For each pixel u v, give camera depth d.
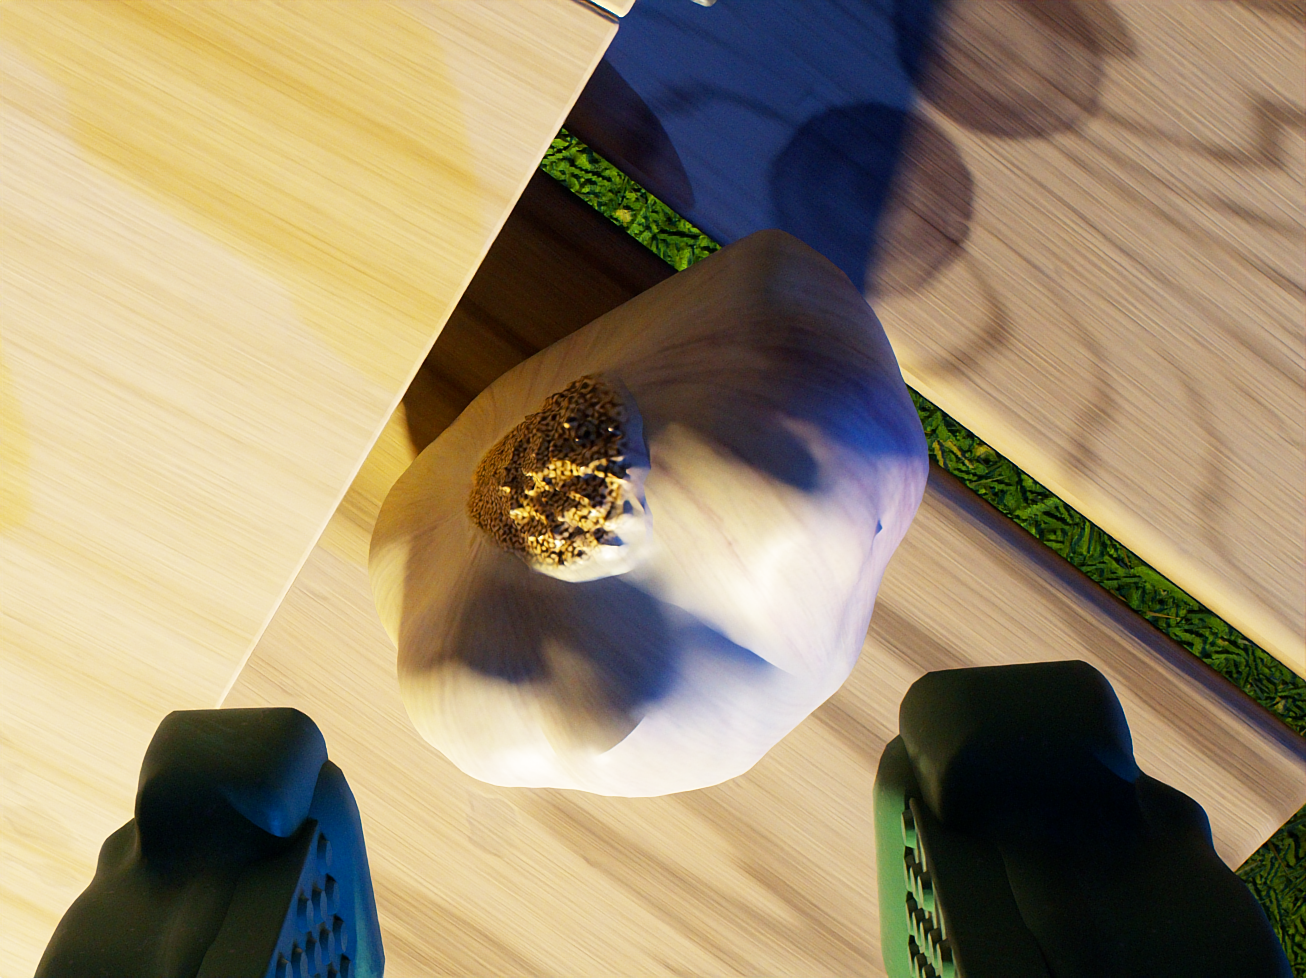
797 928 0.286
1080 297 0.257
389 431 0.268
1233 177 0.251
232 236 0.220
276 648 0.279
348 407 0.225
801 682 0.227
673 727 0.223
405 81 0.214
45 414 0.228
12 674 0.238
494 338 0.263
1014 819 0.151
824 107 0.251
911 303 0.258
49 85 0.217
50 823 0.244
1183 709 0.273
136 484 0.230
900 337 0.260
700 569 0.220
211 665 0.236
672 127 0.253
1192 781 0.276
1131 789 0.150
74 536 0.232
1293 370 0.258
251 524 0.230
